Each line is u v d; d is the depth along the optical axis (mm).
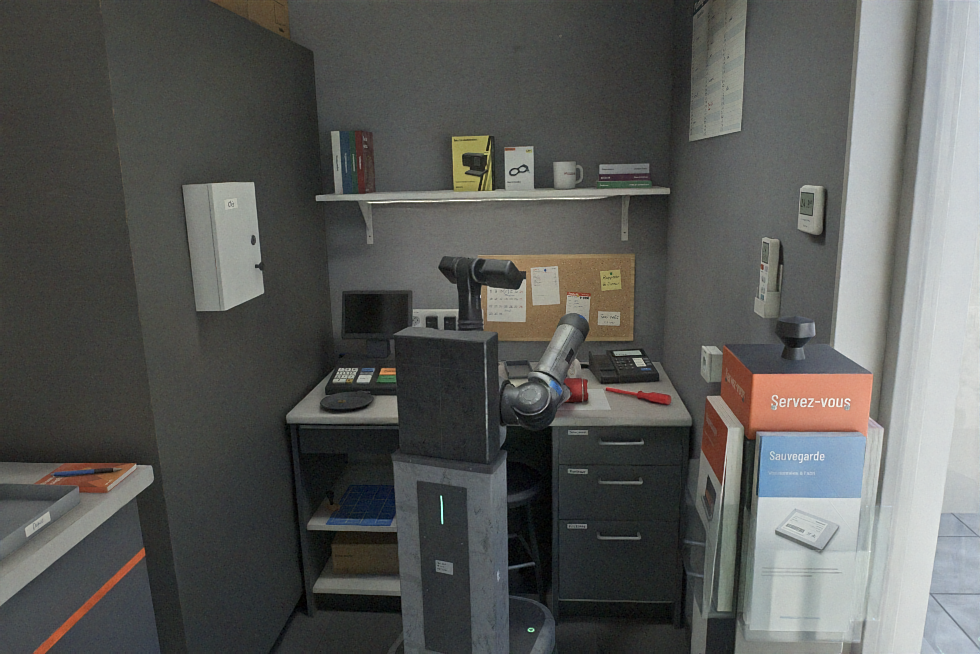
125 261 1414
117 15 1358
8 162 1388
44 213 1406
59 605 1214
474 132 2590
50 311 1453
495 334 1598
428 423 1636
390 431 2190
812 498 679
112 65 1343
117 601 1382
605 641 2231
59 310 1450
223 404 1814
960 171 1023
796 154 1257
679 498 2172
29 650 1139
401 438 1671
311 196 2508
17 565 1093
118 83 1363
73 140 1367
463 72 2546
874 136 1023
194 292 1659
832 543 685
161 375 1519
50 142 1372
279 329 2202
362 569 2452
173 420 1568
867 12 986
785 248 1321
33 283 1442
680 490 2172
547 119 2558
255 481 2011
